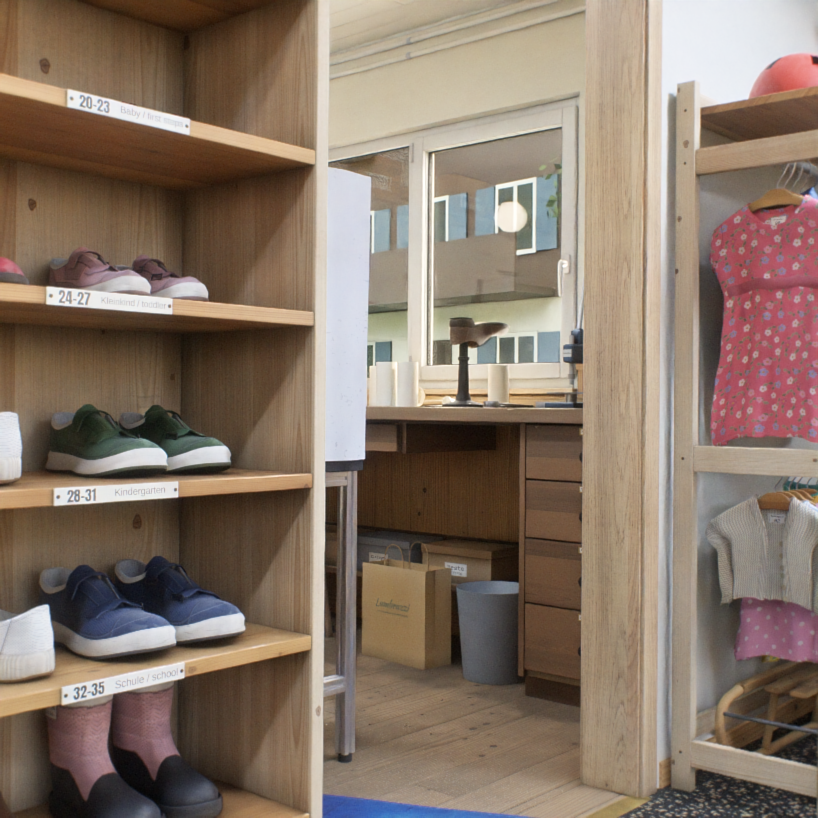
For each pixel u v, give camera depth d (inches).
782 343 99.11
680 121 103.03
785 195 99.05
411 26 176.52
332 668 148.61
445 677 144.13
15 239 53.30
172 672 47.28
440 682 141.59
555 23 159.72
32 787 54.10
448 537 168.73
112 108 44.94
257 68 56.58
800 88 98.48
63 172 55.22
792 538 97.90
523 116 165.01
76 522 55.85
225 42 58.33
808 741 117.79
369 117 184.43
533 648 132.75
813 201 97.34
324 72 53.94
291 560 54.57
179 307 47.62
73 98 43.57
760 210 101.28
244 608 56.93
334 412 106.72
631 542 100.77
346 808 96.29
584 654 104.02
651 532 100.89
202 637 50.21
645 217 100.35
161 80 59.61
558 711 128.52
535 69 162.00
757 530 100.38
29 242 53.85
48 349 54.64
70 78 55.49
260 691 56.04
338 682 108.51
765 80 100.82
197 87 59.89
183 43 60.69
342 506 110.10
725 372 103.04
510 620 139.95
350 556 110.16
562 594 130.05
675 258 103.27
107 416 52.13
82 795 50.96
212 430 58.79
